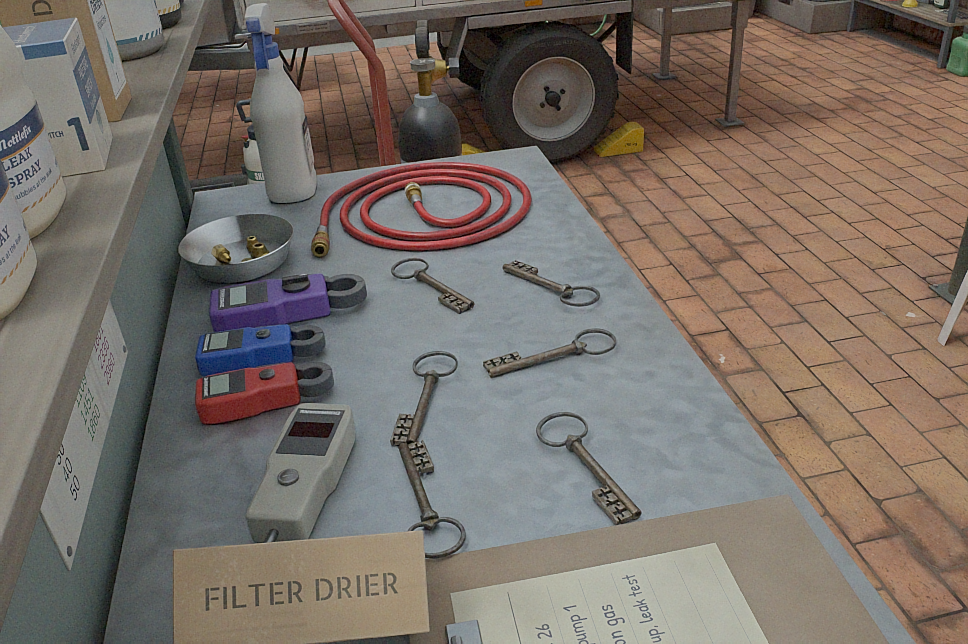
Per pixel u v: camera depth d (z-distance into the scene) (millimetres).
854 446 1999
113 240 497
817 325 2446
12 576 294
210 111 4543
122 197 546
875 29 5204
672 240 2950
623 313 952
